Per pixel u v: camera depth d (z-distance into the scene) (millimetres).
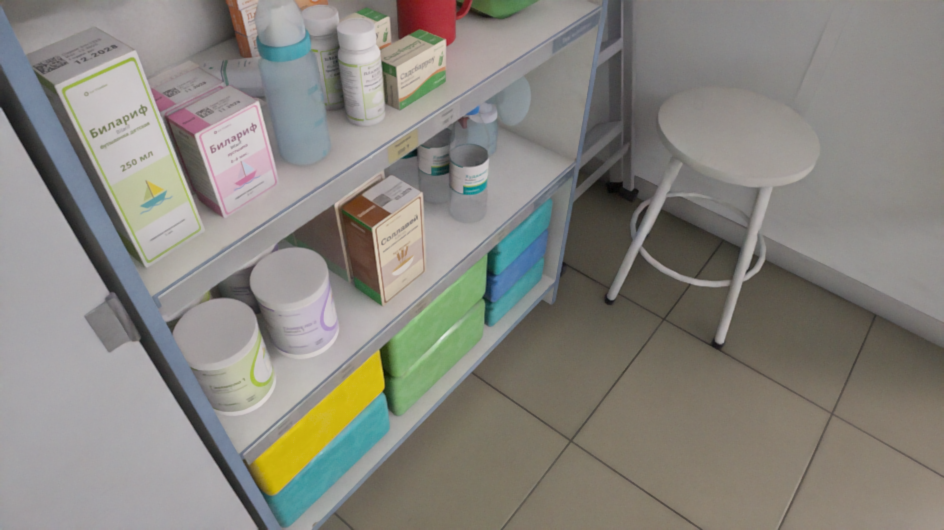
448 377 1238
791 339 1417
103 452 498
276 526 924
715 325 1443
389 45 737
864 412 1287
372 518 1130
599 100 1650
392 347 1007
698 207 1633
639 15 1437
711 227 1642
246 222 610
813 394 1317
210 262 574
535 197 1104
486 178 1005
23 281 378
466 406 1292
